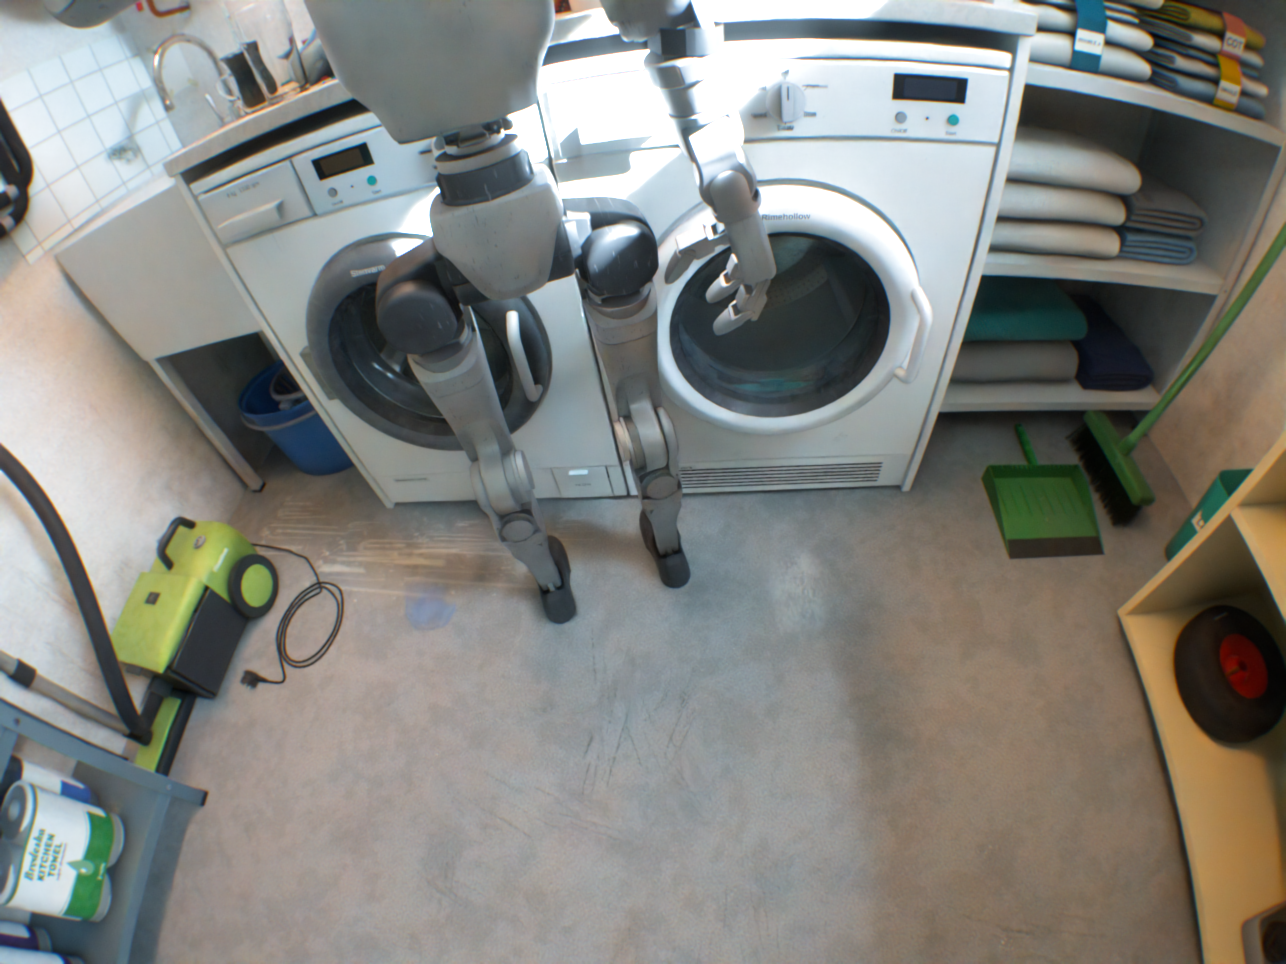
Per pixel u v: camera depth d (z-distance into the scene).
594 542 1.127
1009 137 0.535
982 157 0.565
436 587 1.104
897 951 0.571
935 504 1.060
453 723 0.904
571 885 0.706
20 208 0.623
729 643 0.941
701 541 1.091
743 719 0.847
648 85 0.552
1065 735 0.713
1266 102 0.497
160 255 0.768
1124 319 1.122
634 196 0.670
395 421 0.984
